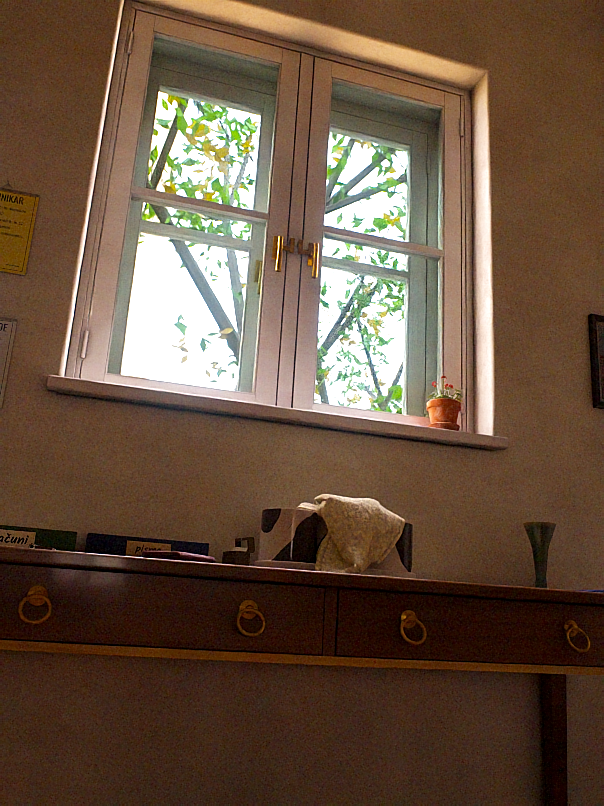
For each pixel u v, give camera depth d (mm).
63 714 1507
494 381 2010
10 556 1213
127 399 1694
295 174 2113
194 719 1577
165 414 1725
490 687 1788
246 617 1326
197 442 1730
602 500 2015
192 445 1725
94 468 1648
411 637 1408
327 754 1639
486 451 1948
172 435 1717
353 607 1390
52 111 1832
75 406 1669
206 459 1726
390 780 1664
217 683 1609
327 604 1379
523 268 2134
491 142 2218
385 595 1414
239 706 1611
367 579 1380
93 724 1519
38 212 1757
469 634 1443
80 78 1877
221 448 1743
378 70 2290
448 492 1886
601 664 1510
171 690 1579
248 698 1620
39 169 1784
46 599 1224
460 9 2320
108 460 1661
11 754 1462
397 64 2282
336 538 1473
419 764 1692
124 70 2037
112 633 1257
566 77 2381
